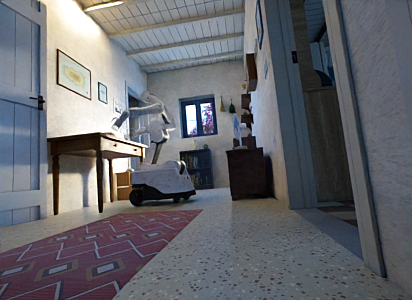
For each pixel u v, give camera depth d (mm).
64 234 1214
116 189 3366
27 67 1892
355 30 523
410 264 422
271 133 1973
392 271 476
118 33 3531
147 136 4782
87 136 2099
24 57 1879
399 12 373
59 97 2428
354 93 549
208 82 4800
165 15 3278
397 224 445
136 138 4759
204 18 3332
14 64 1799
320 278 519
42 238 1180
